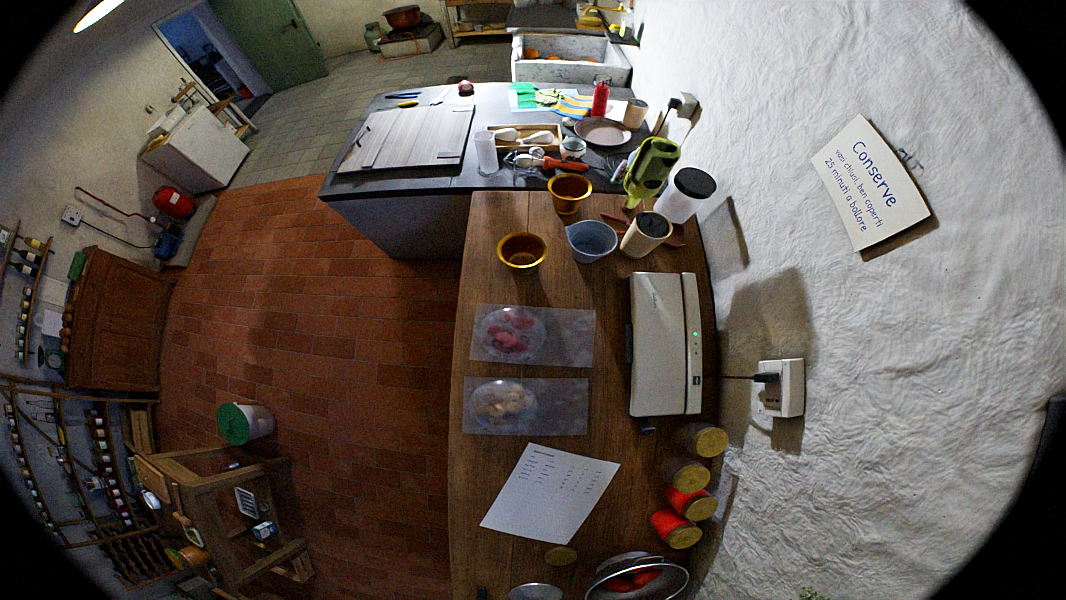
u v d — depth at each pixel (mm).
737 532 353
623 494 544
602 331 683
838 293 322
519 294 718
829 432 277
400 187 970
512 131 972
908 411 156
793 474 308
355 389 1443
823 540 161
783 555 206
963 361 99
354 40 2640
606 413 618
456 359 669
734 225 609
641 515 518
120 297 1112
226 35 1410
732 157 576
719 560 341
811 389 346
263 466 1049
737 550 316
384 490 1241
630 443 591
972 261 98
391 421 1386
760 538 285
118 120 816
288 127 2255
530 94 1134
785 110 365
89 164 722
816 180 346
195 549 353
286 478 1229
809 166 354
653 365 595
